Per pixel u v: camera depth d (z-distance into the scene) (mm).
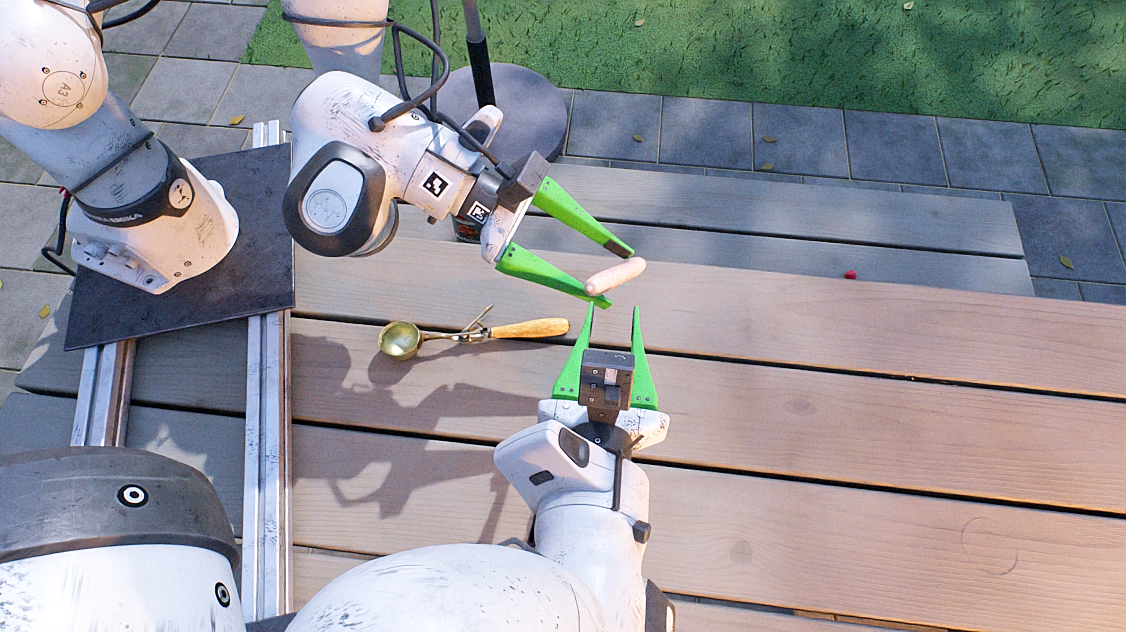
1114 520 712
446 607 188
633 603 405
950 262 1220
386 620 183
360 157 580
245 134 1989
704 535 710
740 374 799
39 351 826
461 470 747
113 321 793
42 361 820
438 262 884
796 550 701
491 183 628
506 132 1873
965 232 1253
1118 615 667
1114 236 1778
